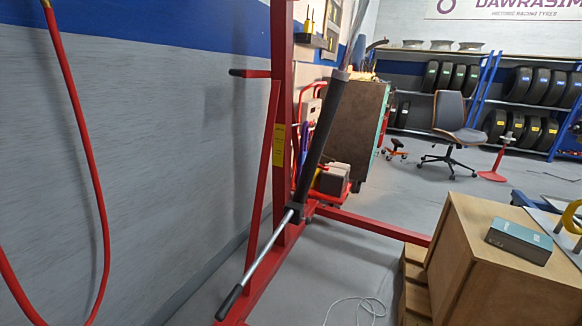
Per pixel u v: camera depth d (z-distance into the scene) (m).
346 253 1.500
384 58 4.653
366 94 1.921
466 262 0.740
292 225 1.440
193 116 0.916
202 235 1.127
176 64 0.798
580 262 0.703
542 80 3.422
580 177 3.206
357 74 2.356
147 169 0.785
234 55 1.055
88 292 0.697
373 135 1.993
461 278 0.749
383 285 1.296
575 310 0.648
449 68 3.842
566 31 3.586
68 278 0.640
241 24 1.053
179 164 0.905
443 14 4.099
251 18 1.107
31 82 0.495
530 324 0.704
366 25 3.747
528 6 3.666
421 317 1.010
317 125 0.994
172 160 0.870
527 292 0.682
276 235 0.944
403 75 4.608
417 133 4.378
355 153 2.100
